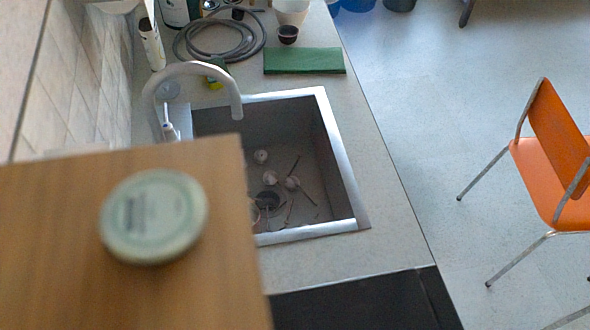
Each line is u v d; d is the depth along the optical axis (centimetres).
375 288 59.1
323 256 91.1
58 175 30.2
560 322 153.7
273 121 125.4
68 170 30.5
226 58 127.7
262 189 123.1
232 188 29.9
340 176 104.6
